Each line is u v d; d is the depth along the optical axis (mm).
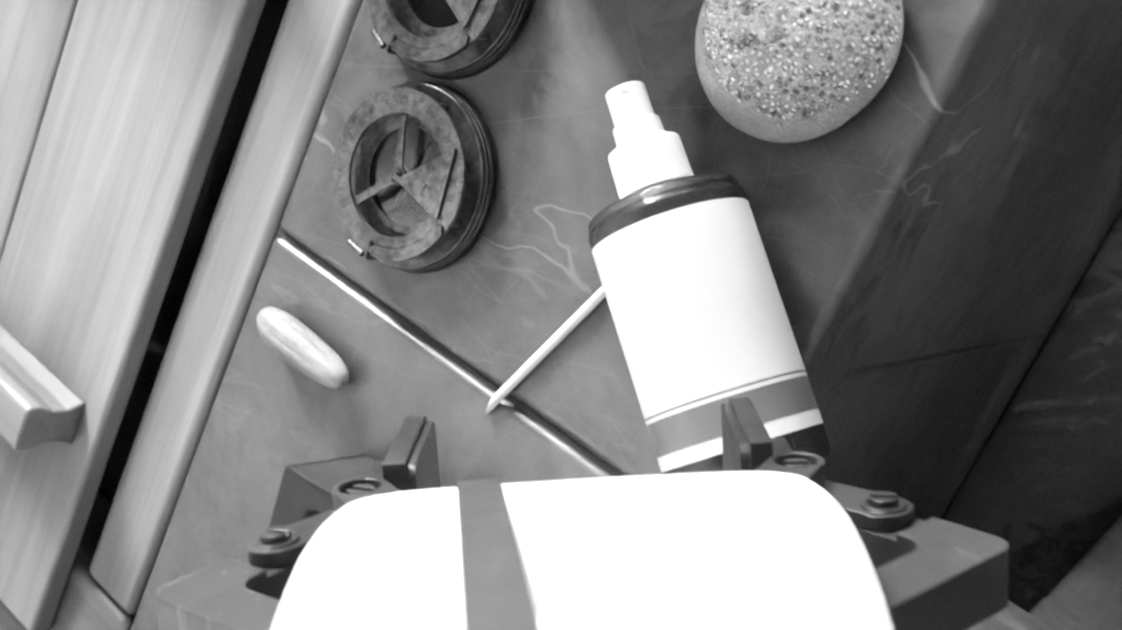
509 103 503
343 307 556
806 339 434
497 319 508
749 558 186
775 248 440
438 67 511
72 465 645
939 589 213
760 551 189
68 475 647
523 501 219
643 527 199
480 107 511
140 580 641
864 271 432
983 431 880
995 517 909
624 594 173
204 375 609
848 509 244
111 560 652
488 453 513
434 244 504
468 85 514
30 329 663
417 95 507
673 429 399
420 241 506
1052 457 887
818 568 184
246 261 590
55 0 645
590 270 483
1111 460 865
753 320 398
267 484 585
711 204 404
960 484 924
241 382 594
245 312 596
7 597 680
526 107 498
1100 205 787
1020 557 900
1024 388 896
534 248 497
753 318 398
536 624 137
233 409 597
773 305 407
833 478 602
